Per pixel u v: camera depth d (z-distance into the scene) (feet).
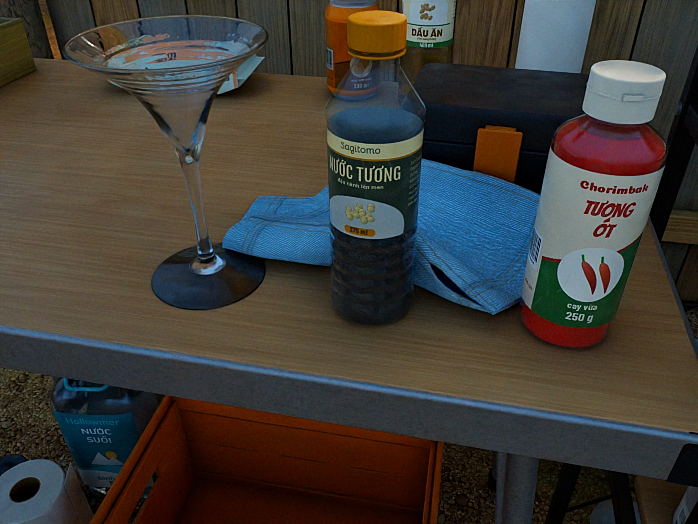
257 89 2.692
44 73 2.888
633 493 3.797
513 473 1.629
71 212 1.812
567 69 2.231
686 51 4.116
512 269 1.547
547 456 1.234
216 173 2.019
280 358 1.300
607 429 1.157
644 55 4.185
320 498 3.727
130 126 2.352
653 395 1.210
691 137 1.851
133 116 2.437
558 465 3.969
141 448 3.148
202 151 2.162
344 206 1.220
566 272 1.204
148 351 1.325
